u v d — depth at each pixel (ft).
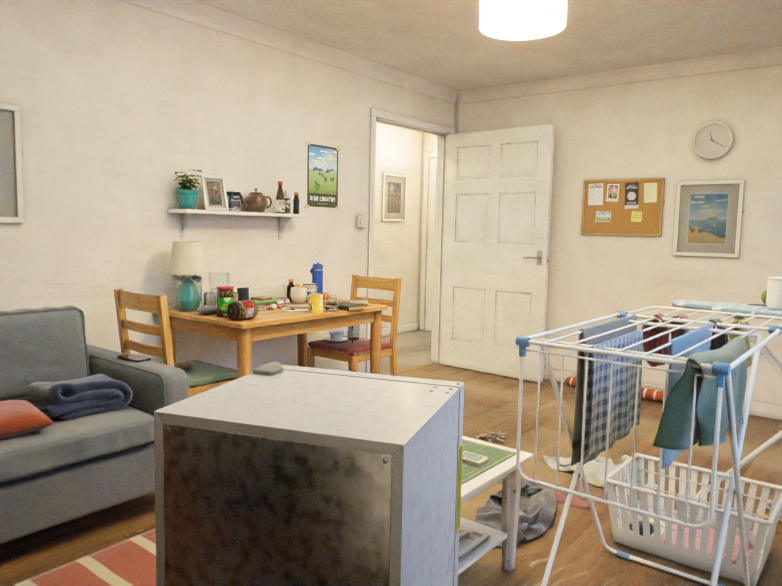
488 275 17.469
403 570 3.425
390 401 4.143
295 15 11.904
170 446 3.793
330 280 14.864
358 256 15.570
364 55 14.543
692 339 6.374
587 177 16.131
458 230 18.037
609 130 15.714
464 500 6.493
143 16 10.793
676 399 4.859
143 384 8.710
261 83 12.851
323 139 14.333
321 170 14.354
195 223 11.902
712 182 14.294
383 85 15.807
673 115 14.776
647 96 15.108
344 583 3.495
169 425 3.782
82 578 7.007
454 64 15.154
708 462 11.113
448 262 18.315
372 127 15.537
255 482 3.624
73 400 8.008
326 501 3.488
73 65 9.959
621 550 7.949
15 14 9.266
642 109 15.197
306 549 3.554
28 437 7.355
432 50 14.017
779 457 11.448
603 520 8.771
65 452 7.490
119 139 10.631
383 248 23.027
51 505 7.463
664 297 15.151
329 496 3.480
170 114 11.327
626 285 15.691
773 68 13.489
